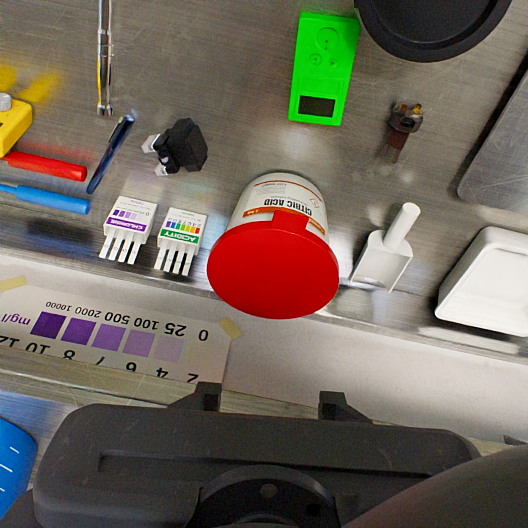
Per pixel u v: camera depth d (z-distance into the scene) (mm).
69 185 645
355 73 492
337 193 606
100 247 665
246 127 551
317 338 665
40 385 295
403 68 483
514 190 544
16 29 492
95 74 523
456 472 52
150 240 693
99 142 589
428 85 493
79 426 218
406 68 482
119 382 306
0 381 291
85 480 184
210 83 517
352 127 537
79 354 572
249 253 514
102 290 646
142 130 570
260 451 210
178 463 203
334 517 179
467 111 508
